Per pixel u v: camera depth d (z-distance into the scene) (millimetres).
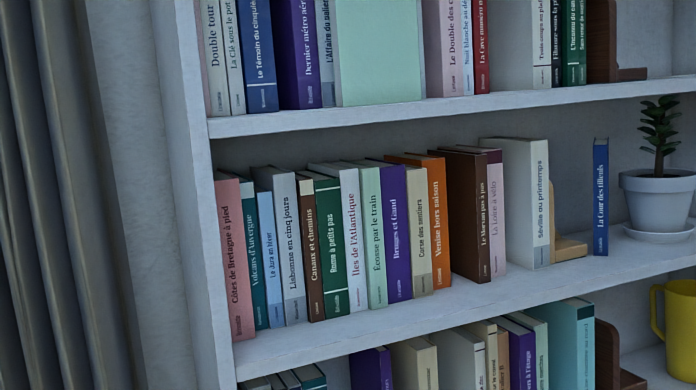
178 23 603
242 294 740
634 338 1239
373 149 949
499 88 985
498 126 1038
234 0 725
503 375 946
